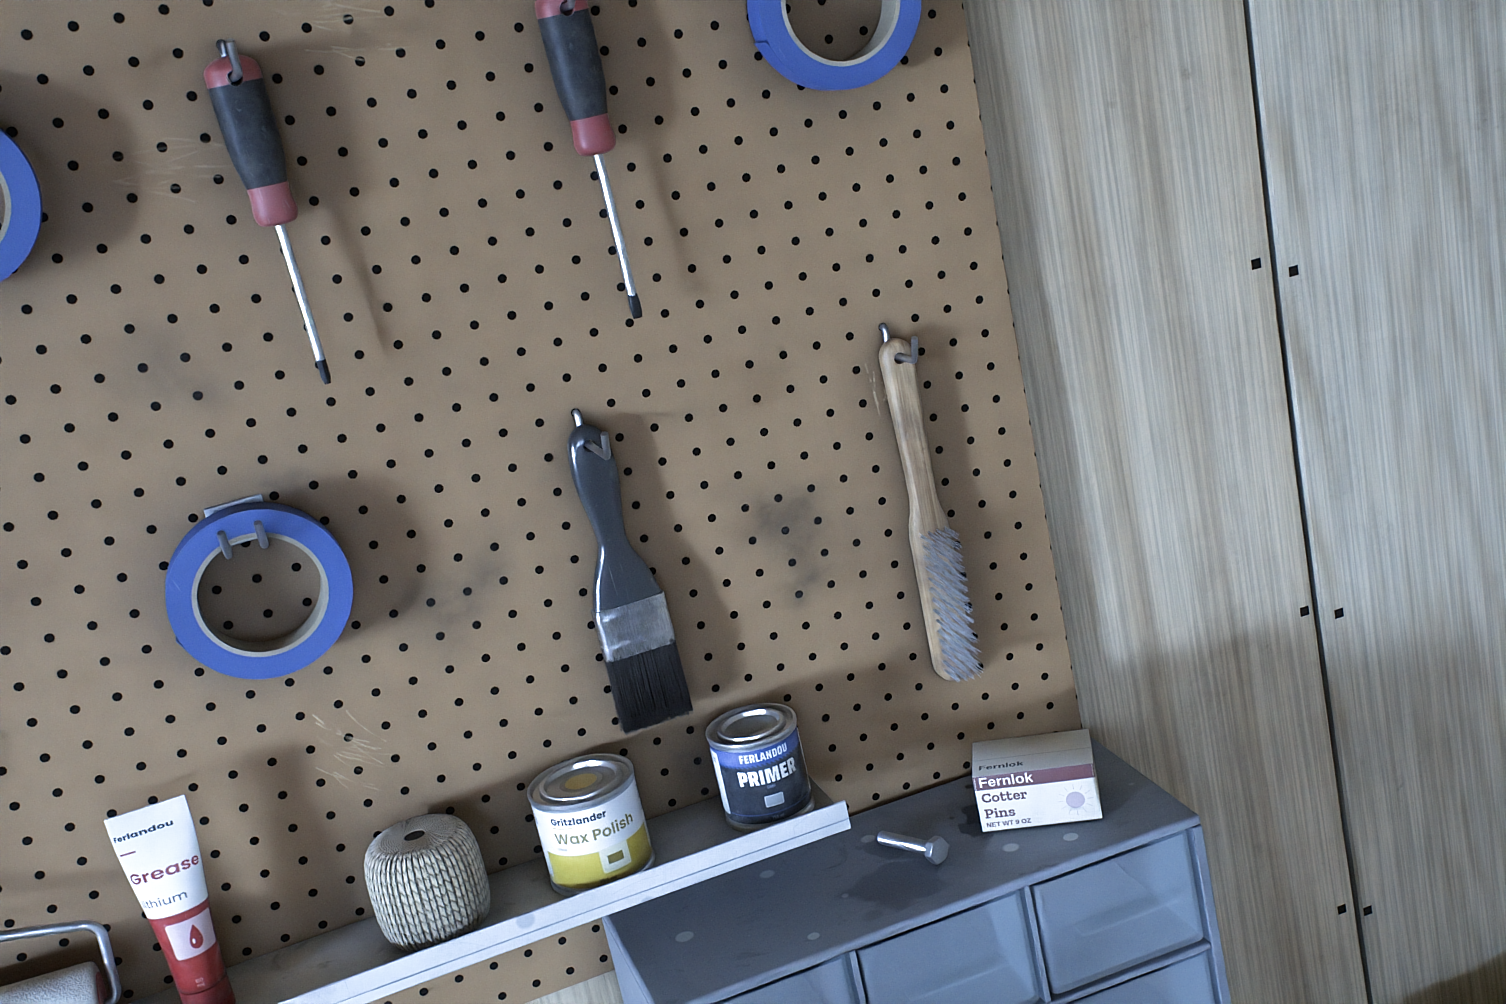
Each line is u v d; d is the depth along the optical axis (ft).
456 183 3.892
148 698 3.949
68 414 3.761
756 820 4.208
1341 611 4.992
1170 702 4.890
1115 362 4.591
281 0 3.700
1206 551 4.812
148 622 3.910
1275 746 5.032
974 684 4.595
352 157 3.813
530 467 4.092
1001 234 4.408
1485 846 5.345
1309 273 4.706
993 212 4.301
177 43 3.660
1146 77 4.429
